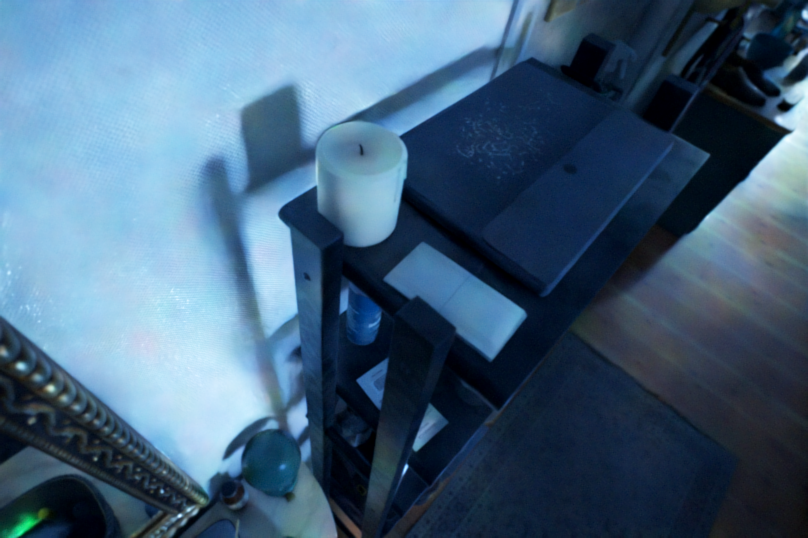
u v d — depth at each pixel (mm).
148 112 307
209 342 541
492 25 566
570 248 389
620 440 1824
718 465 1812
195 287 458
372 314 574
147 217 361
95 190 314
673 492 1732
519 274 375
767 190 2867
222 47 317
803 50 2363
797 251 2579
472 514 1609
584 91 565
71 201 306
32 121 260
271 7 326
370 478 648
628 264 2375
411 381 345
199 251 429
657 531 1646
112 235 347
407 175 422
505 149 459
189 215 392
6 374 317
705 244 2526
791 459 1866
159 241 385
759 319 2266
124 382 469
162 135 325
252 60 342
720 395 1997
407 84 510
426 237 400
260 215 463
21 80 244
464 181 426
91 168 302
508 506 1638
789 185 2923
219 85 334
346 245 385
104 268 361
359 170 331
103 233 340
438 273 372
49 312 349
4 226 285
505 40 604
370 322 590
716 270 2423
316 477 1059
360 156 345
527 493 1672
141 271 392
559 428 1824
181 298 453
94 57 263
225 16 305
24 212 288
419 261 377
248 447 783
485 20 547
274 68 361
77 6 242
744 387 2034
